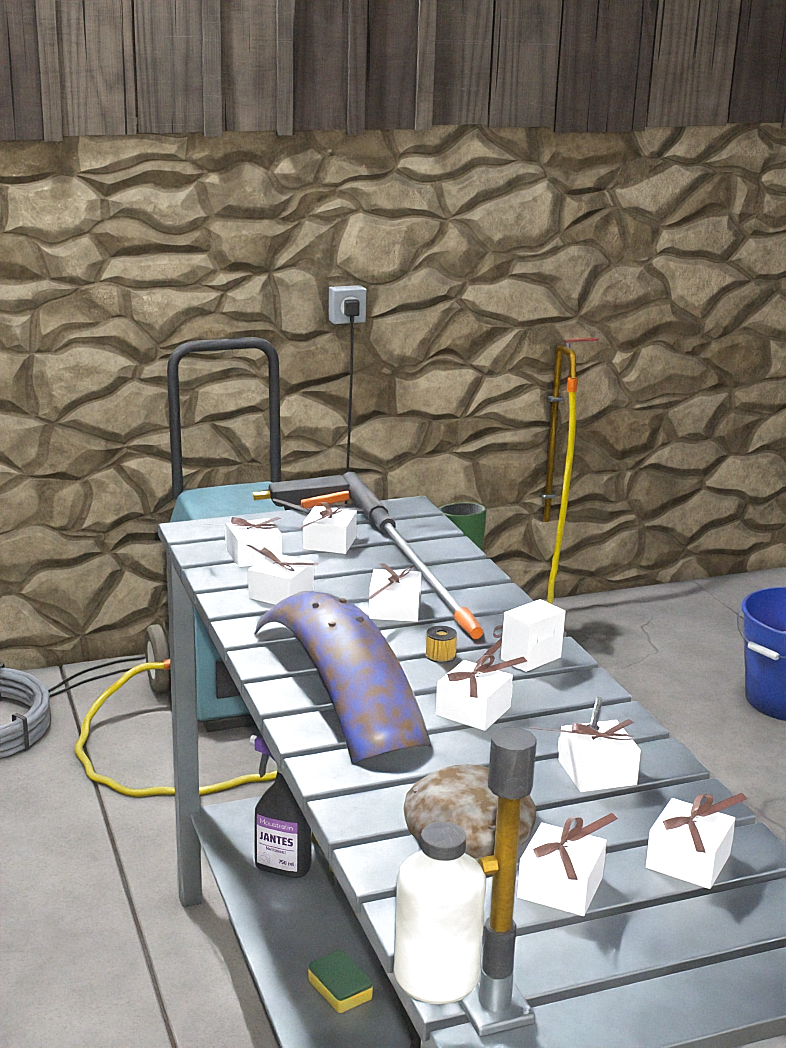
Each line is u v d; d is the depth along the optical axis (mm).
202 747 3231
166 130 3172
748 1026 1331
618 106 3527
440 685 1834
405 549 2309
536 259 3614
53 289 3224
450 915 1224
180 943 2596
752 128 3688
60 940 2595
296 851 2419
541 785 1704
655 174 3641
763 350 3961
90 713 3270
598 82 3485
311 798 1674
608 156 3576
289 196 3332
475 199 3496
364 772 1720
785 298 3921
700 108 3607
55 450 3366
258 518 2471
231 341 3230
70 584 3506
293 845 2414
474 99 3392
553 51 3415
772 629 3316
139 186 3204
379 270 3478
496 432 3763
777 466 4130
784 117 3698
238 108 3208
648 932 1453
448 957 1241
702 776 1742
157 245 3268
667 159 3636
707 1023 1331
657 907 1491
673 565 4134
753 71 3619
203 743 3247
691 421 3966
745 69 3609
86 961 2543
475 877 1241
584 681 1950
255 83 3200
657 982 1382
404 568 2305
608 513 3986
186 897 2685
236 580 2228
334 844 1586
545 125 3479
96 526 3473
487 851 1560
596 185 3595
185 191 3244
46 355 3274
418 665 1980
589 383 3805
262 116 3233
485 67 3372
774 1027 1344
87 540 3478
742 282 3853
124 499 3472
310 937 2301
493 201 3514
